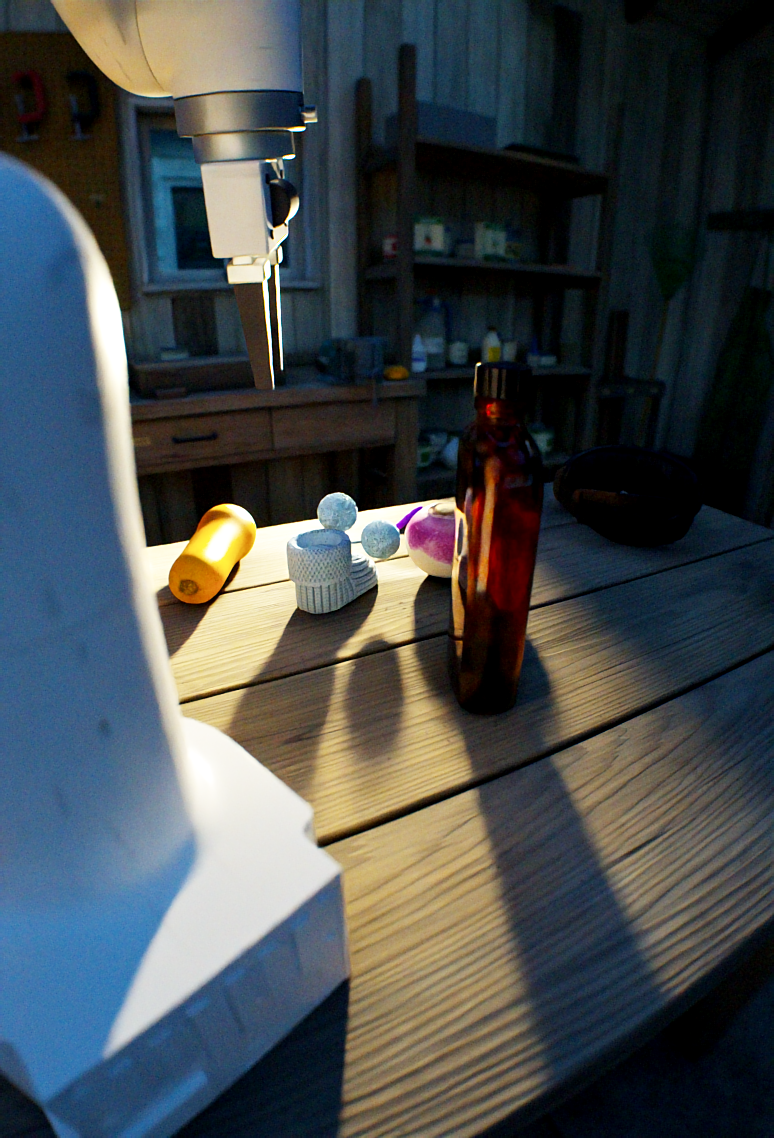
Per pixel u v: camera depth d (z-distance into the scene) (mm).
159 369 1317
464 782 307
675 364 2885
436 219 1688
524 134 2011
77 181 1446
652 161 2313
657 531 593
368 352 1376
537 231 2213
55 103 1328
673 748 327
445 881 250
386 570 550
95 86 1334
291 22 254
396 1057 180
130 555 142
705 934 219
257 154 290
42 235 98
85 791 139
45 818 135
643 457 684
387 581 529
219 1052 154
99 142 1426
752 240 2343
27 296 96
